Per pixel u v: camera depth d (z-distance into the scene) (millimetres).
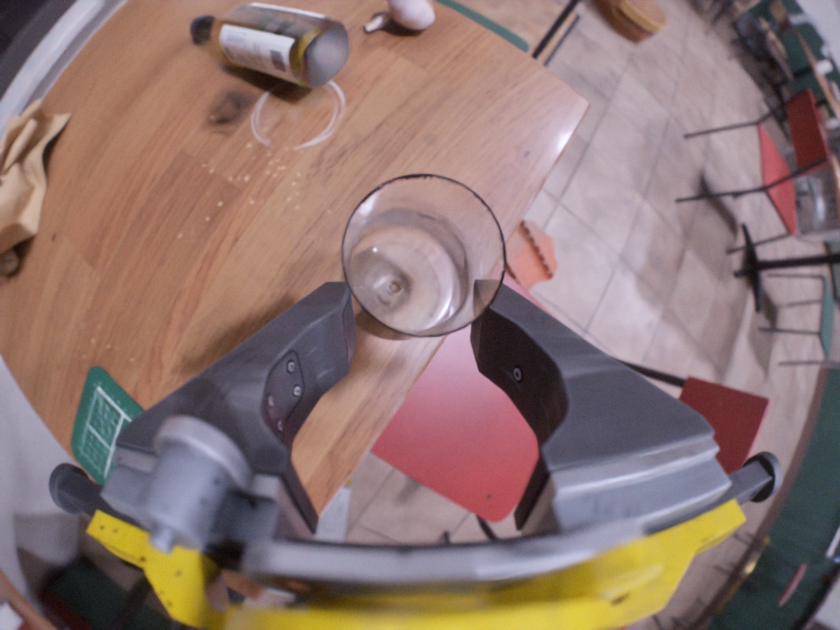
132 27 203
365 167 253
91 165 210
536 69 276
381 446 551
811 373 1553
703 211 1221
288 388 81
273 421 69
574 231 1096
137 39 207
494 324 98
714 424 350
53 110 189
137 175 221
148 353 227
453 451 570
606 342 1120
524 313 95
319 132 247
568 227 1093
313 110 246
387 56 254
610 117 1131
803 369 1501
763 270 1193
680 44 1257
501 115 270
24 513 419
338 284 113
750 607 1007
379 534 1008
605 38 1145
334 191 250
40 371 201
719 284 1239
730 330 1259
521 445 589
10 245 163
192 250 233
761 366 1335
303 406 89
